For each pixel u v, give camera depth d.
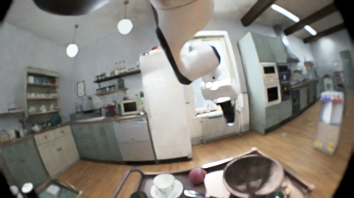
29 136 0.531
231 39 2.238
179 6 0.124
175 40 0.198
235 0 1.492
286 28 1.978
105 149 1.644
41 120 1.058
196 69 0.339
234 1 1.531
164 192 0.319
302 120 1.391
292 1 0.734
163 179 0.390
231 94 0.421
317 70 2.100
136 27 2.239
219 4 1.707
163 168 1.531
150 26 2.238
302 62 2.227
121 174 1.370
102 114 1.969
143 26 2.238
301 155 0.642
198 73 0.349
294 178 0.150
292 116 1.735
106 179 1.190
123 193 0.948
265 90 1.661
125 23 1.303
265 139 1.550
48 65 1.318
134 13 1.771
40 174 0.463
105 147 1.643
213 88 0.463
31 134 0.637
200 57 0.327
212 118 2.127
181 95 1.626
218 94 0.475
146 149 1.617
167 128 1.636
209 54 0.318
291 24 1.626
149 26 2.238
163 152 1.644
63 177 0.891
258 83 1.799
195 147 2.100
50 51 1.314
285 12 1.203
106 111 2.169
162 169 1.505
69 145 1.446
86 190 0.828
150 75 1.622
